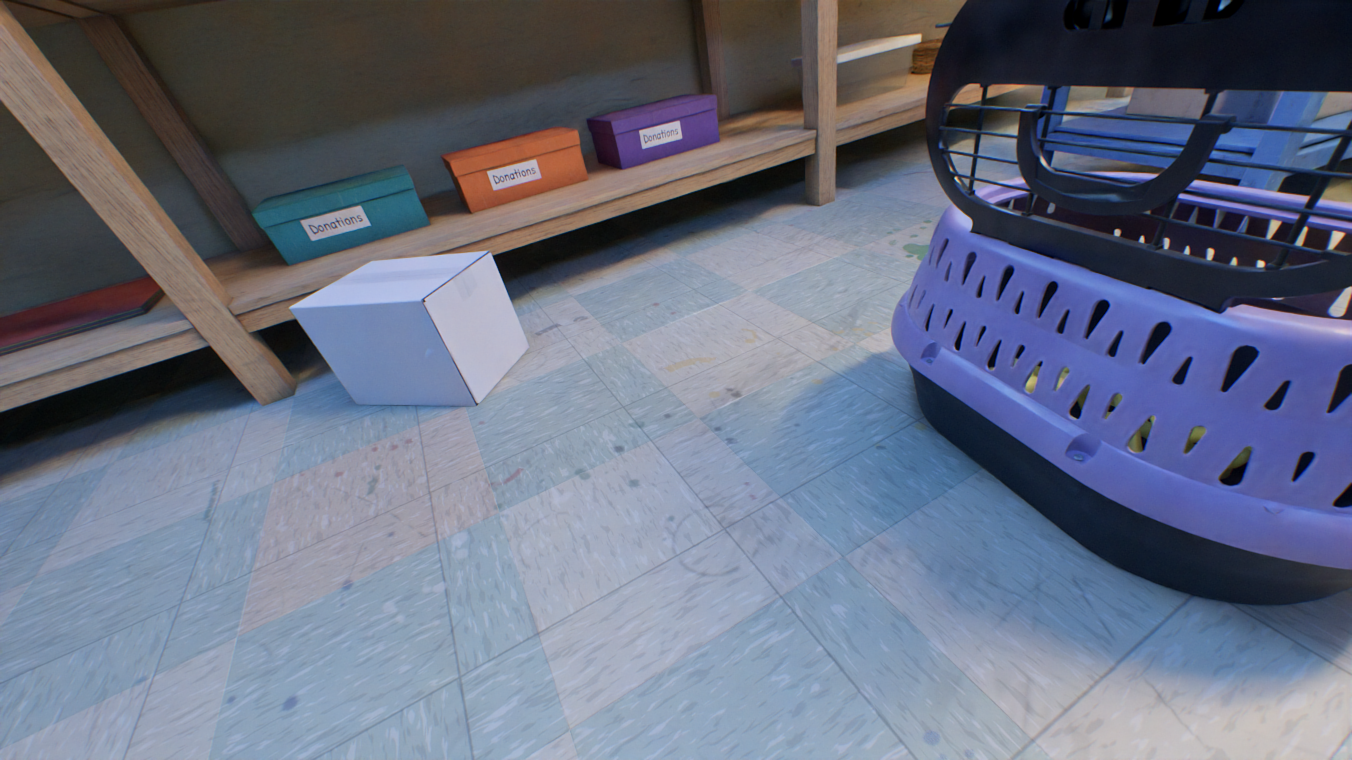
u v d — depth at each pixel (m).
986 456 0.563
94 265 1.230
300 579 0.625
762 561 0.537
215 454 0.899
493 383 0.920
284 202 1.058
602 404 0.823
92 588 0.674
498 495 0.689
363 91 1.313
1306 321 0.308
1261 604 0.418
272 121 1.259
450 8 1.317
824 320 0.922
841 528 0.554
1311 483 0.321
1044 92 1.138
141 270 1.273
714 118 1.378
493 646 0.509
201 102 1.187
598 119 1.330
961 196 0.497
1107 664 0.407
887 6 1.897
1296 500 0.329
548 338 1.051
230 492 0.798
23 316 1.059
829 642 0.457
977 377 0.498
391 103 1.351
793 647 0.459
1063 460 0.424
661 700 0.441
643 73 1.608
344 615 0.570
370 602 0.579
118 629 0.609
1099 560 0.477
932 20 2.017
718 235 1.388
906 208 1.315
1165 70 0.315
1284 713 0.364
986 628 0.444
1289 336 0.308
